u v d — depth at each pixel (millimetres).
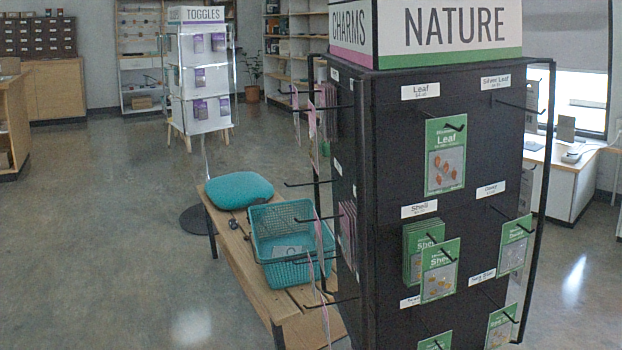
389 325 524
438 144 458
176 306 1313
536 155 2104
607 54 2195
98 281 1367
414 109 531
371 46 524
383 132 515
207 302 1374
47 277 1292
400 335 532
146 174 2758
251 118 4778
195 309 1314
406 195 529
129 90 4521
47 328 990
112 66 4701
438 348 472
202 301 1376
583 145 2159
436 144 457
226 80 2165
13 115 2327
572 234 1830
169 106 4900
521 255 518
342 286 744
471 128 566
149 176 2726
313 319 1187
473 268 579
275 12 5630
